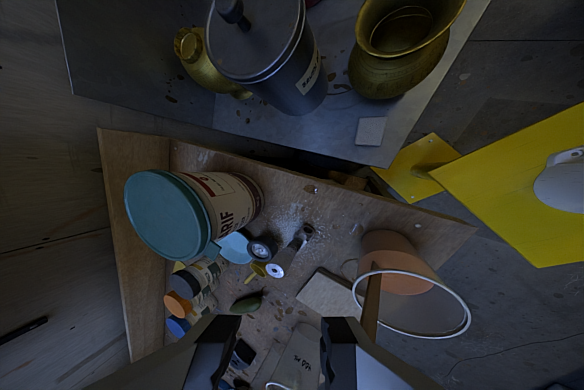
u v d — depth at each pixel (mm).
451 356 1112
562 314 834
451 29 214
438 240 194
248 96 354
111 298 436
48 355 368
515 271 866
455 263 966
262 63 168
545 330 877
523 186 267
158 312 568
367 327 102
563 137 238
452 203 901
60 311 349
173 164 361
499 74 720
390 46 224
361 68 192
